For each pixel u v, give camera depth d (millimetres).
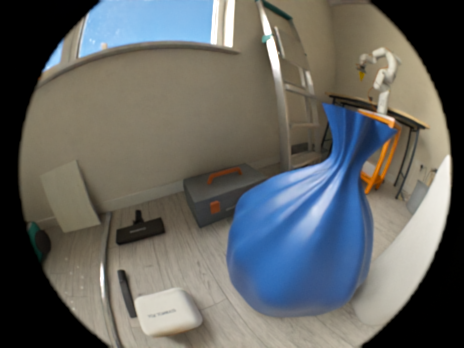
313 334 161
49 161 254
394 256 150
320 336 144
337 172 164
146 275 350
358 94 1116
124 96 442
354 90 1142
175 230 575
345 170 151
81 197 414
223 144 882
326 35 876
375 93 900
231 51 568
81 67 219
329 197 157
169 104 592
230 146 919
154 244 486
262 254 189
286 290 137
